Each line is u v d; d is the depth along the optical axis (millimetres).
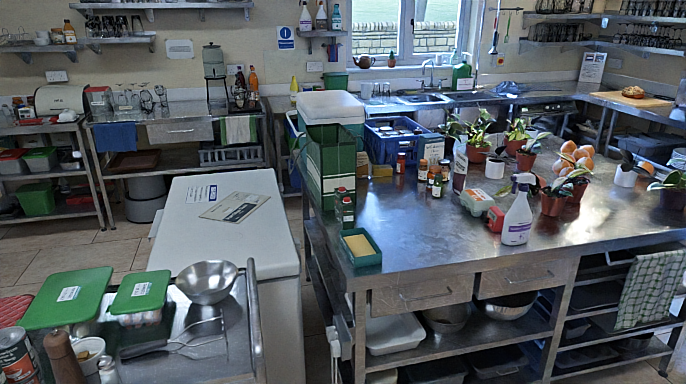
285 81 3997
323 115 2071
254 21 3738
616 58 4428
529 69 4562
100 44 3526
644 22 3958
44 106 3324
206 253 1636
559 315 1787
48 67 3500
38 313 1100
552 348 1860
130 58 3617
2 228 3582
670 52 3511
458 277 1543
